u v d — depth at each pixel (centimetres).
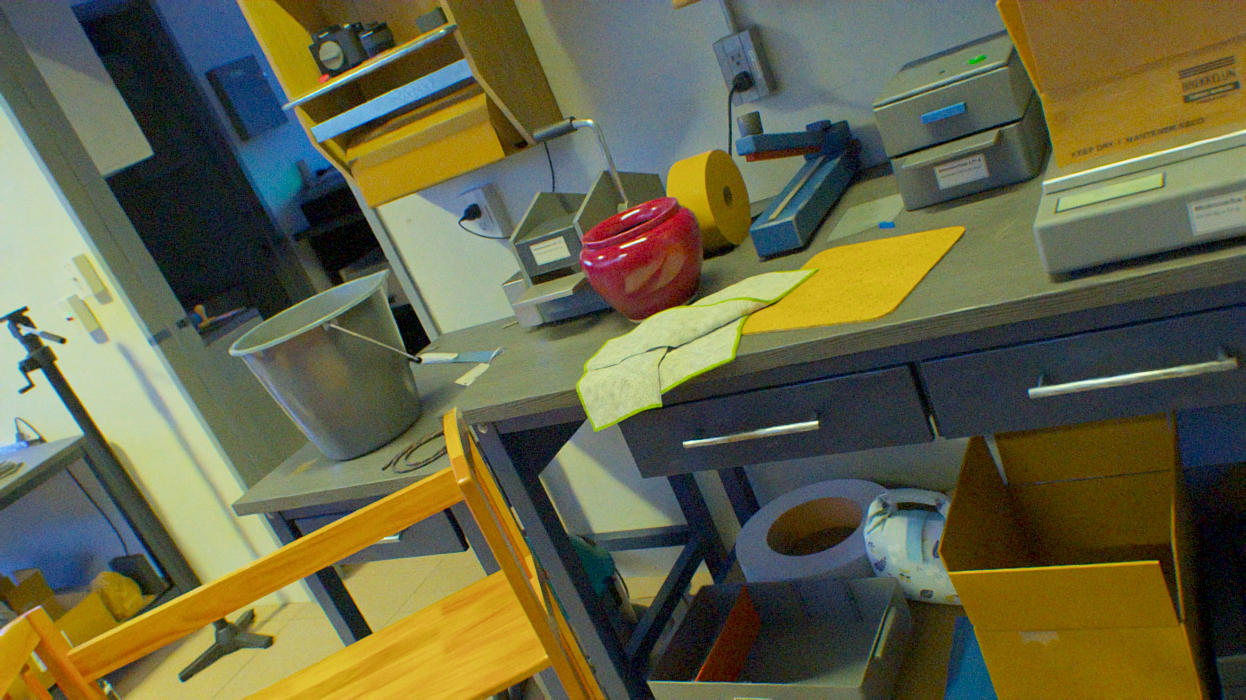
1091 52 109.8
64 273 303.8
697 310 145.4
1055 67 112.0
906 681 169.2
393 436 192.3
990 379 122.5
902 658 173.5
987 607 138.4
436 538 182.8
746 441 142.4
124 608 342.4
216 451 324.4
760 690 167.9
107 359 323.9
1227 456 189.2
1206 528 152.1
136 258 306.1
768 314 139.3
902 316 121.2
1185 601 133.9
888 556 183.5
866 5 176.3
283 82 210.9
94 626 332.1
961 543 147.0
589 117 209.2
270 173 440.0
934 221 147.0
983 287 119.2
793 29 183.4
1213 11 103.3
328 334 180.2
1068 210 109.1
